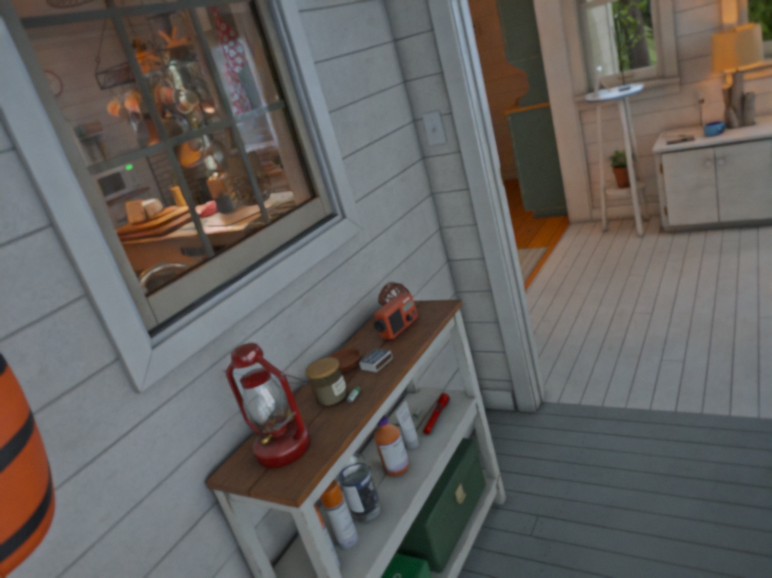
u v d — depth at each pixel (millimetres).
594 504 1982
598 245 3939
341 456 1331
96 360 1138
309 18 1710
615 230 4097
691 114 3786
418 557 1754
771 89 3533
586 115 4084
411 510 1577
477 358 2548
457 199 2258
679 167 3565
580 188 4304
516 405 2561
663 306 3017
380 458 1767
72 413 1095
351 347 1731
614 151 4102
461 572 1875
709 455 2044
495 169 2187
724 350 2555
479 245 2301
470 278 2386
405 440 1760
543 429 2397
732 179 3461
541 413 2494
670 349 2664
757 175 3393
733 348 2557
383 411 1479
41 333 1054
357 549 1466
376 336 1754
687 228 3772
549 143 4452
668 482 1984
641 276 3377
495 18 5427
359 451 1846
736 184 3463
